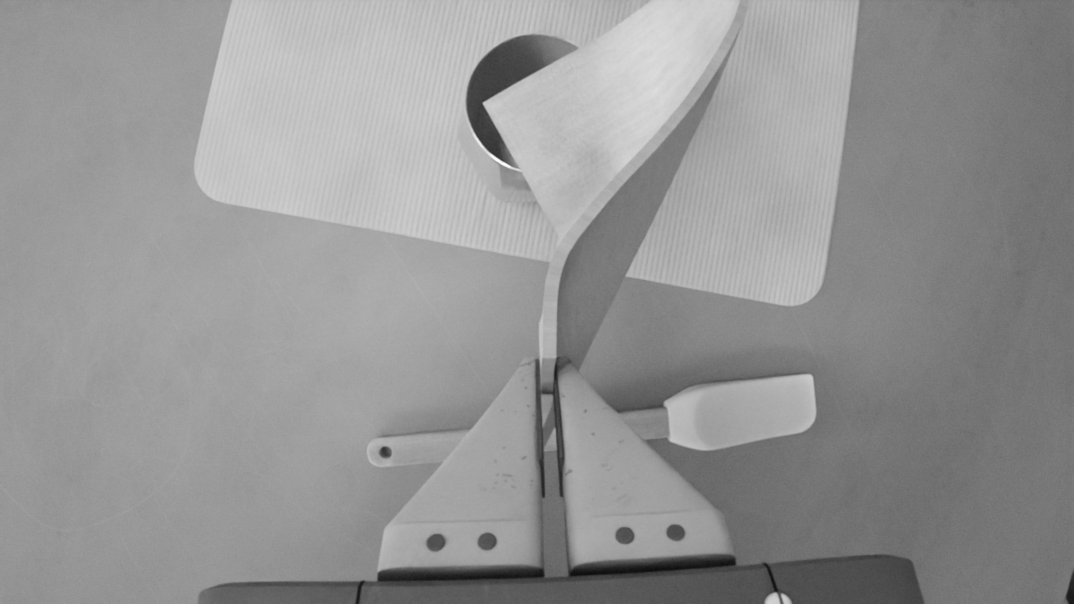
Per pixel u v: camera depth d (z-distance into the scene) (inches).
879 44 16.49
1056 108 16.70
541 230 15.84
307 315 15.67
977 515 16.27
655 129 11.65
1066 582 16.35
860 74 16.44
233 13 15.66
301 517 15.53
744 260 16.04
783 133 16.18
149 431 15.41
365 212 15.68
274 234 15.69
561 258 7.26
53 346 15.36
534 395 7.53
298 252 15.70
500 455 6.69
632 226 9.44
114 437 15.37
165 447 15.42
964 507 16.26
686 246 15.99
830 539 16.07
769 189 16.12
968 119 16.55
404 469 15.67
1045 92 16.69
